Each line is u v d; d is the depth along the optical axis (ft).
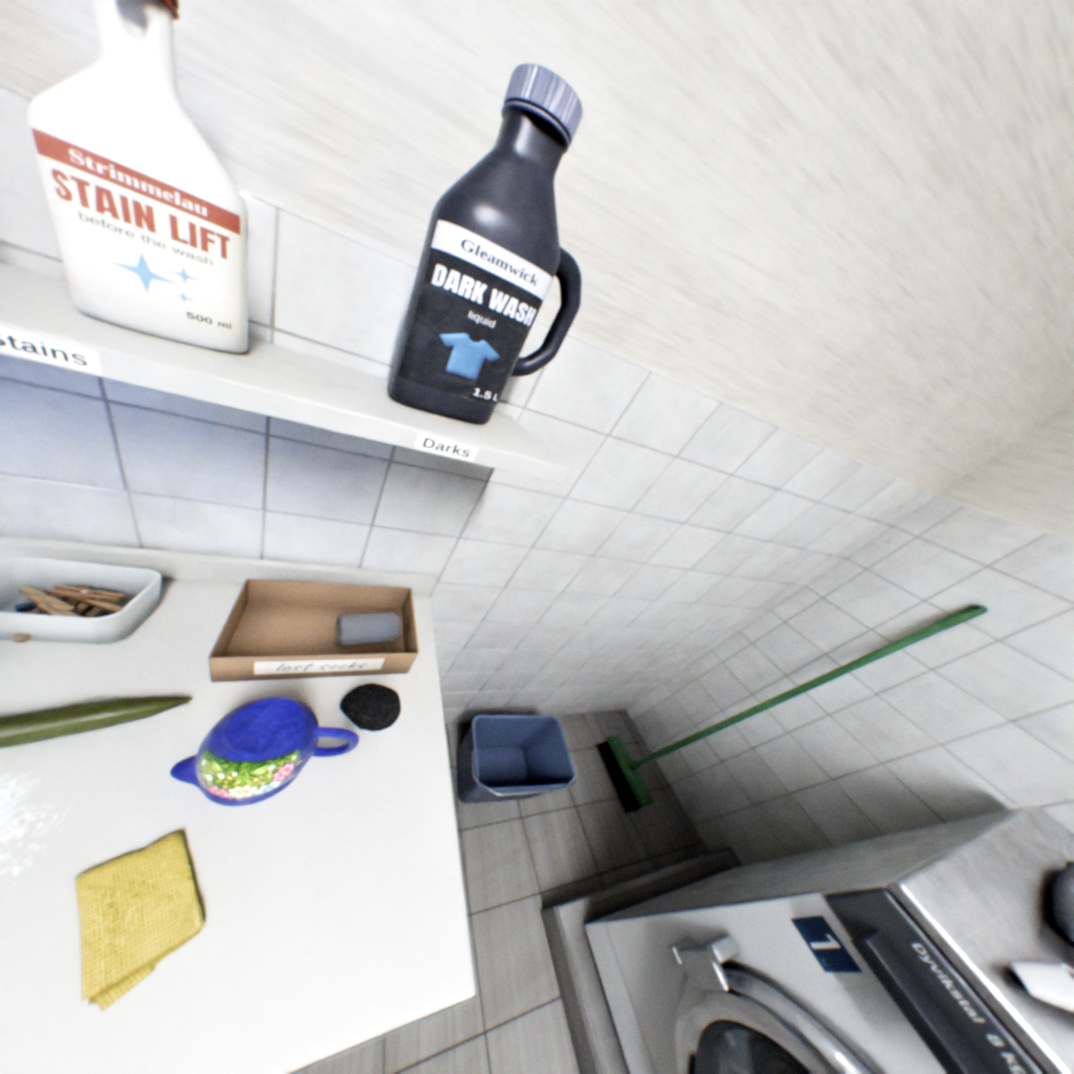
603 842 3.866
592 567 2.772
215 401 0.797
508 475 1.991
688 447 2.124
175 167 0.713
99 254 0.759
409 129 1.059
